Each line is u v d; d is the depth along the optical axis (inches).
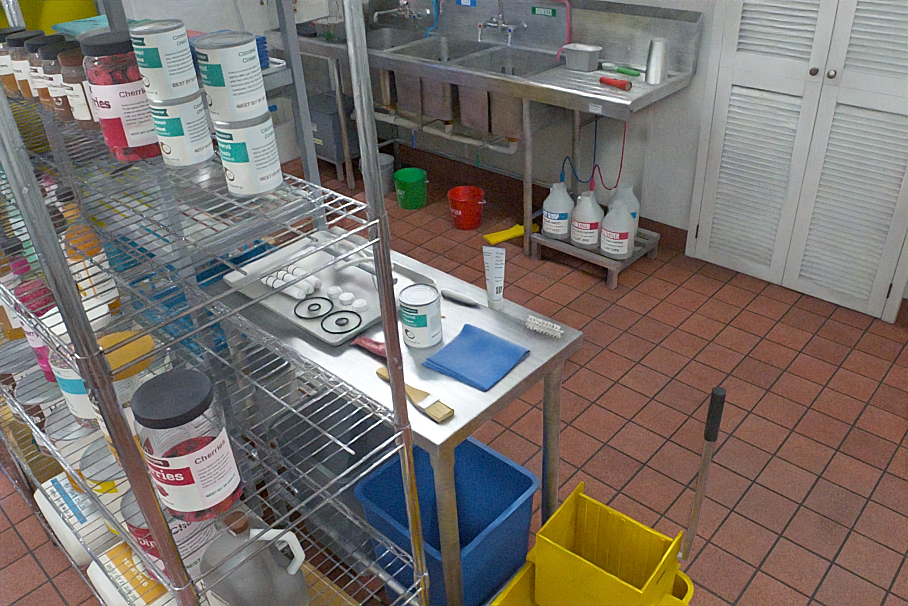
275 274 73.05
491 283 65.72
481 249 150.96
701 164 133.75
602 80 124.57
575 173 150.48
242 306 36.07
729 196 133.03
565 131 152.79
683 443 100.70
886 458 96.02
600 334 123.53
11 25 69.85
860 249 120.46
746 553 84.78
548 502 73.19
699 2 121.73
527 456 100.24
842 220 120.61
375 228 41.31
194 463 40.92
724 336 121.18
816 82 113.74
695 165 135.39
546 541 60.82
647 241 139.61
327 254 77.58
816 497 91.19
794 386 109.49
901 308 119.68
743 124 125.09
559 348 61.49
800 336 120.03
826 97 113.62
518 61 148.21
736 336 121.00
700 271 139.18
